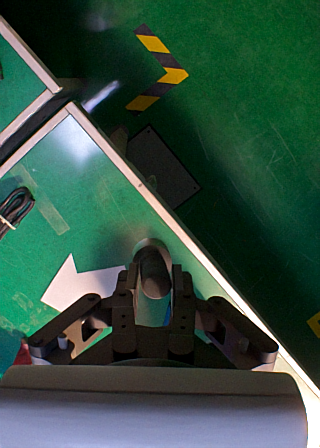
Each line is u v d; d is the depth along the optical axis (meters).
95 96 1.223
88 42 1.157
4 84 0.454
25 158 0.492
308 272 1.520
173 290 0.243
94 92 1.218
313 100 1.274
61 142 0.488
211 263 0.567
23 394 0.065
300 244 1.471
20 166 0.495
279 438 0.062
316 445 0.776
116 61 1.188
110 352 0.186
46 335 0.193
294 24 1.172
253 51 1.203
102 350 0.187
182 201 1.372
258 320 0.610
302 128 1.309
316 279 1.536
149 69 1.205
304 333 1.635
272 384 0.071
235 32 1.177
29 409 0.063
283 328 1.612
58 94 0.785
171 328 0.197
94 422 0.061
